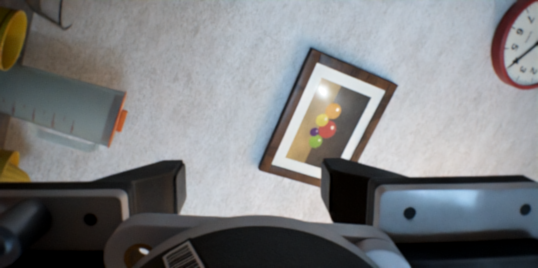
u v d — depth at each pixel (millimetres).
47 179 938
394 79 1071
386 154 1164
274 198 1125
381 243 68
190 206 1065
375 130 1121
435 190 88
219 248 53
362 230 73
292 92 992
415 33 1033
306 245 55
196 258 51
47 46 827
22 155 901
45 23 809
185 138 985
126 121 932
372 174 136
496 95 1182
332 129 1063
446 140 1200
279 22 932
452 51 1083
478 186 91
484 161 1275
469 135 1215
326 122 1049
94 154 944
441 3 1019
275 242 54
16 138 883
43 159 917
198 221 70
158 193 135
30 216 77
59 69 851
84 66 862
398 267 67
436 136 1184
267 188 1106
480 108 1185
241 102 985
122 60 877
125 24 850
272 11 918
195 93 947
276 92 999
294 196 1140
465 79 1130
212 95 959
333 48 991
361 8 970
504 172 1318
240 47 931
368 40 1007
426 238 91
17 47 566
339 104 1038
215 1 878
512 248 88
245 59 945
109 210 84
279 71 979
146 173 136
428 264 83
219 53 924
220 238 56
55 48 833
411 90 1099
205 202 1072
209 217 72
